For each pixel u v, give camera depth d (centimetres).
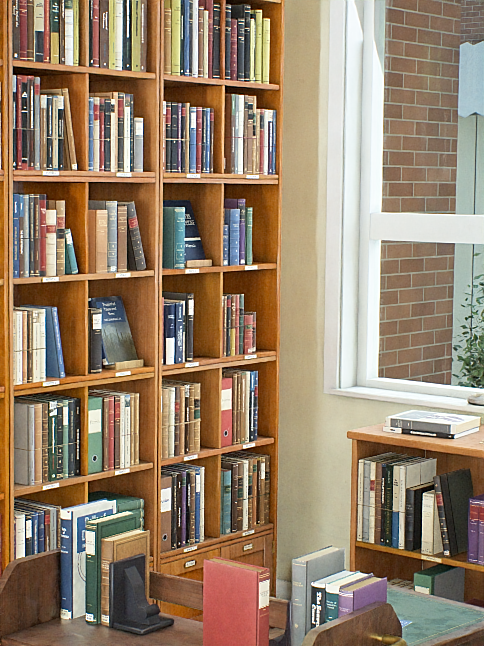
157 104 516.7
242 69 552.3
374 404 594.7
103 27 496.0
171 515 541.3
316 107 603.4
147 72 518.0
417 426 533.7
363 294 608.0
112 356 519.8
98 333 505.2
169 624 312.9
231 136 550.2
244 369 578.4
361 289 608.4
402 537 531.5
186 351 541.2
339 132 594.9
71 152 487.6
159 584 320.5
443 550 521.9
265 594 274.3
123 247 510.0
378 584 282.3
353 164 600.1
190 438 546.4
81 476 502.2
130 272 512.4
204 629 282.2
